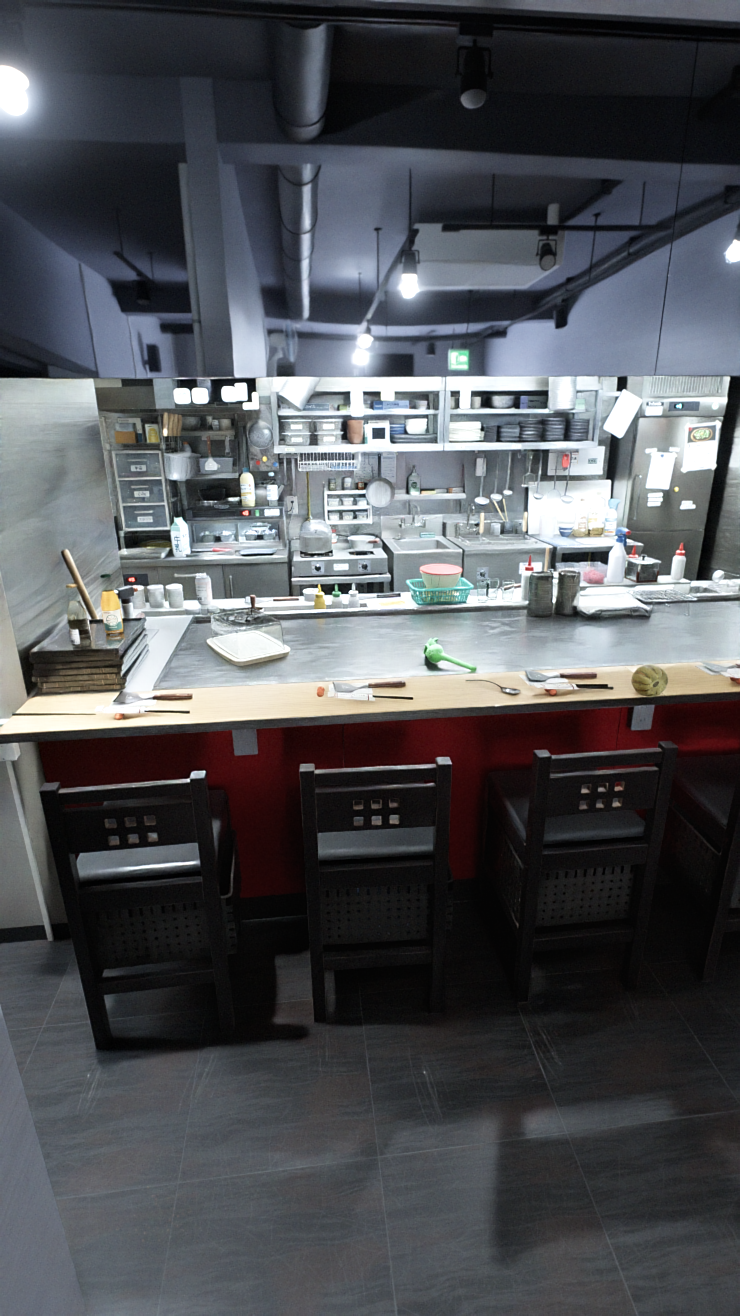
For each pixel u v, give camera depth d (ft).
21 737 5.254
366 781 5.009
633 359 5.345
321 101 4.512
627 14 4.646
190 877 5.195
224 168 4.581
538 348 5.232
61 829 4.803
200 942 5.546
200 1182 4.576
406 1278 4.042
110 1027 5.788
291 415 13.995
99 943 5.386
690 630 7.717
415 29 4.434
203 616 8.478
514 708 5.682
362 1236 4.256
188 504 14.387
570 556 15.834
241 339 4.965
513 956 6.515
